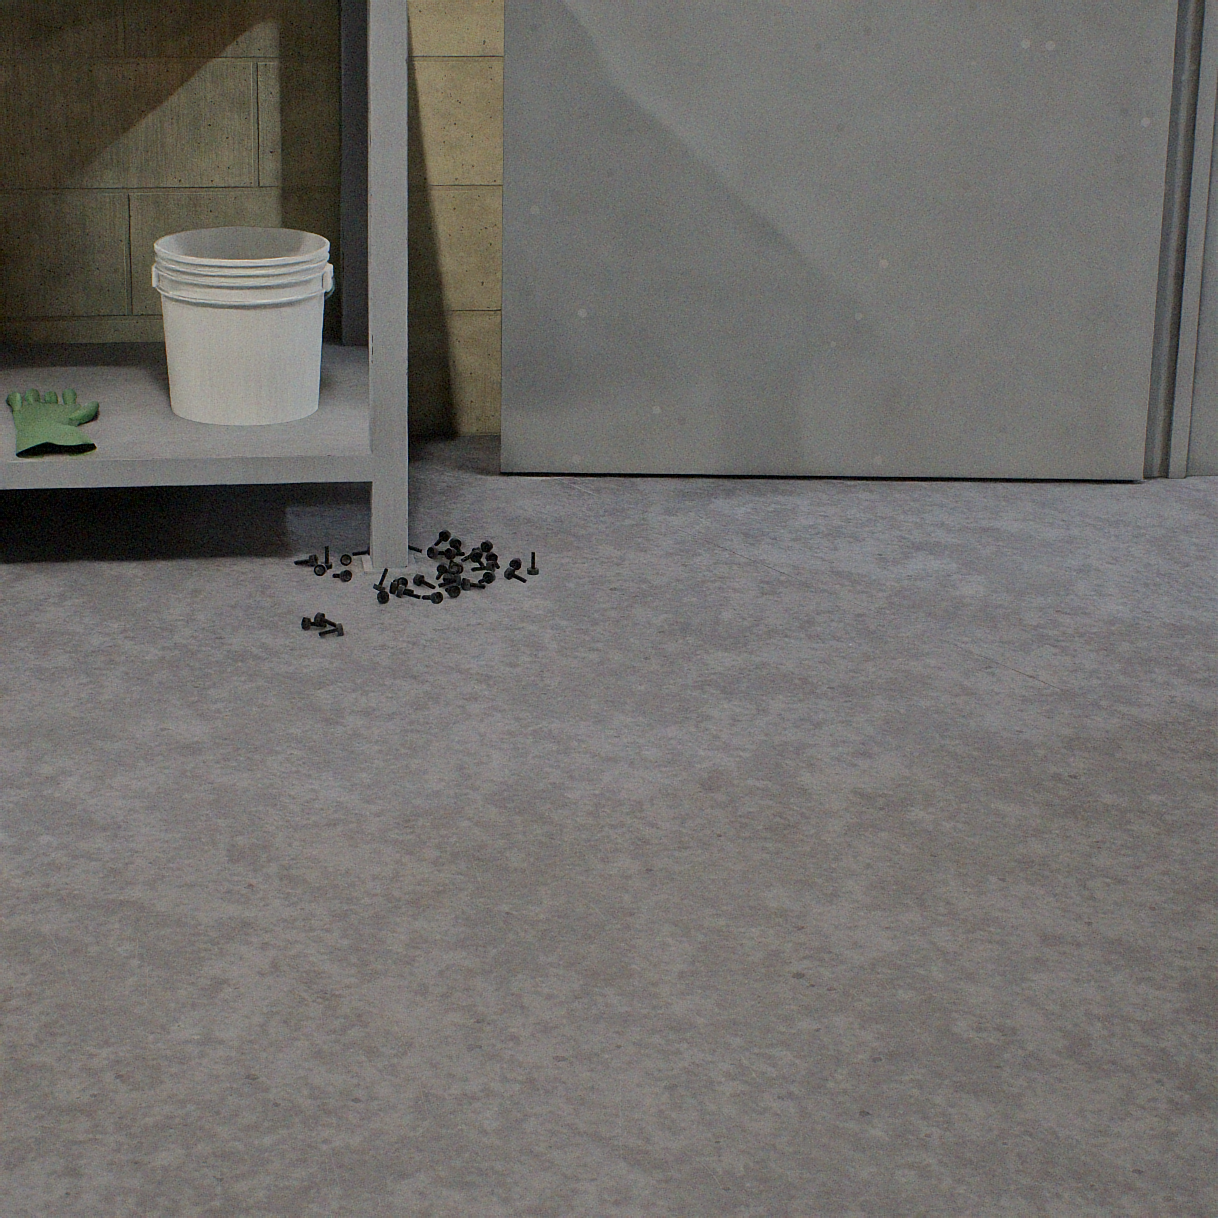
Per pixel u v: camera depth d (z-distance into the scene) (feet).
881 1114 8.852
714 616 13.264
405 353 13.482
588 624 13.119
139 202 15.463
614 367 15.167
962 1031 9.389
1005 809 11.169
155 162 15.412
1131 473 15.400
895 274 15.050
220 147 15.435
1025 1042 9.325
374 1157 8.542
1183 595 13.671
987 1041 9.326
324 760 11.499
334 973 9.697
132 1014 9.383
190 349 13.972
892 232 14.983
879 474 15.373
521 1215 8.247
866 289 15.070
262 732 11.774
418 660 12.621
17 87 15.194
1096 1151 8.662
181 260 13.815
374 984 9.625
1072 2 14.646
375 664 12.562
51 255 15.483
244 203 15.543
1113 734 11.937
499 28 15.451
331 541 14.217
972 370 15.213
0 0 15.048
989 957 9.918
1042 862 10.695
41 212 15.407
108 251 15.519
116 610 13.176
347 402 14.486
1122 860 10.728
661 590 13.603
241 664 12.530
